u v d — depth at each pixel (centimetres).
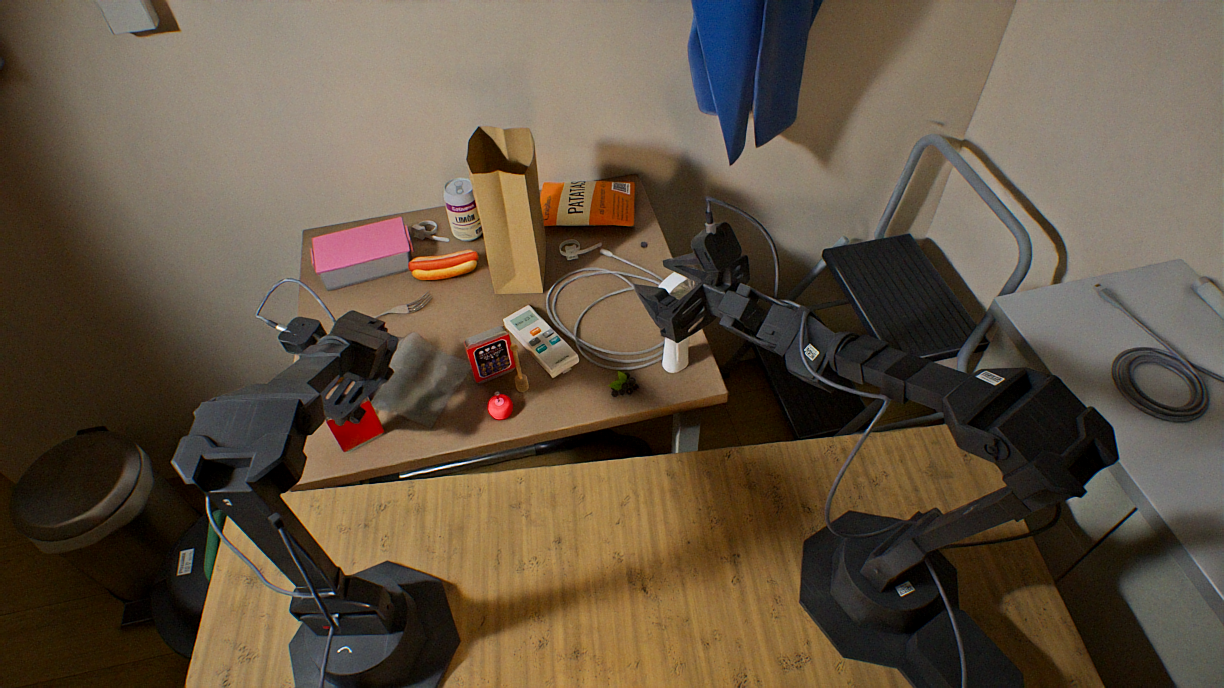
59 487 150.6
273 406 64.0
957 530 74.8
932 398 68.4
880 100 158.2
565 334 128.1
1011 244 163.8
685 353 120.3
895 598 88.3
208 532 137.2
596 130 147.1
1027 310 115.2
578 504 106.3
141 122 123.9
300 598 79.0
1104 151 133.6
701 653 92.5
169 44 115.7
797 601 96.5
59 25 109.6
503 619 95.8
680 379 121.7
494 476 109.6
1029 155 152.8
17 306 145.0
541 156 148.6
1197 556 88.6
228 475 61.3
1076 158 140.5
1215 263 116.3
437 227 147.4
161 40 114.9
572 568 100.1
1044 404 62.0
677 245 176.7
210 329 161.6
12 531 187.6
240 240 146.3
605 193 146.2
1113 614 108.0
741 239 180.3
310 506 106.9
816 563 98.9
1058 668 90.2
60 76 115.1
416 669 91.1
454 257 136.5
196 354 166.1
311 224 147.6
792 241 185.2
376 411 118.8
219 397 67.4
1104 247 138.1
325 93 128.0
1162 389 104.9
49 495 149.6
